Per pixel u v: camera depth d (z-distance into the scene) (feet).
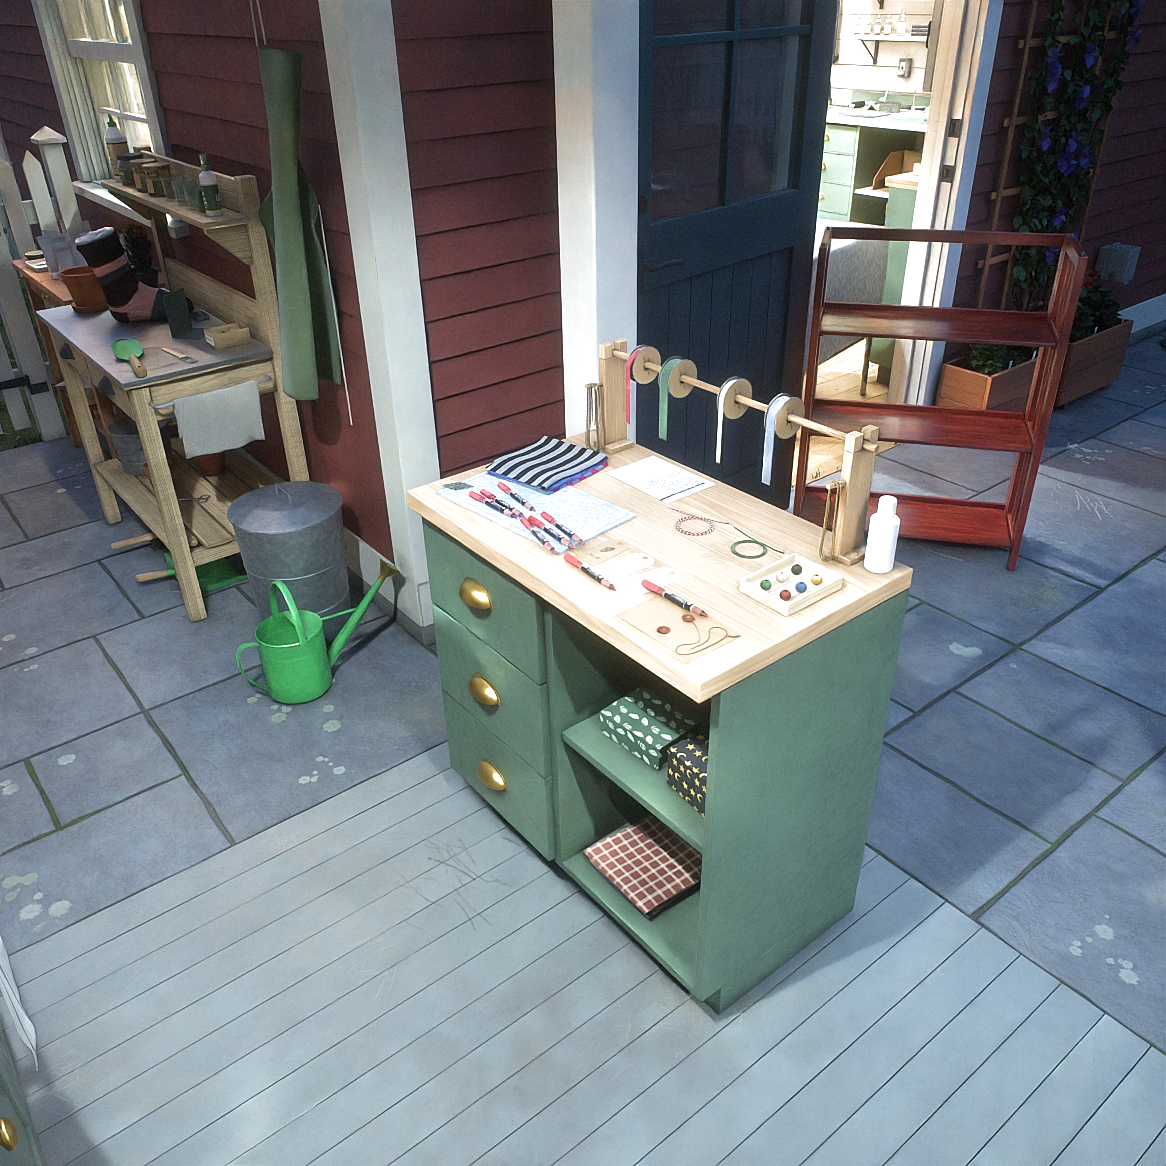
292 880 6.983
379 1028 5.976
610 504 5.999
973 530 10.550
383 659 9.250
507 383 8.880
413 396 8.247
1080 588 10.005
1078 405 14.179
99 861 7.183
